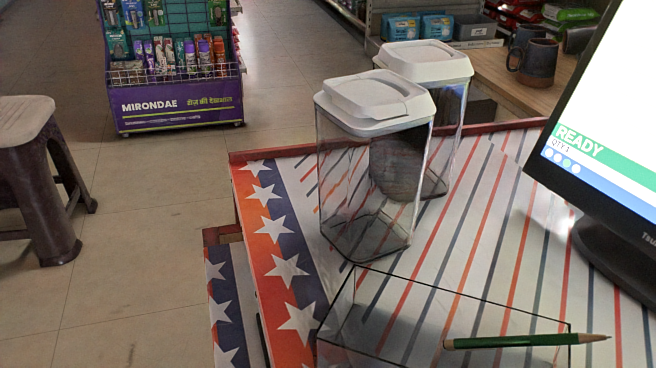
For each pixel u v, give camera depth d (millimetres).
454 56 615
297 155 801
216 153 2468
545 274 573
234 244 768
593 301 538
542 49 1278
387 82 548
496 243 619
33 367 1402
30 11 4776
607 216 582
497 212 676
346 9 4289
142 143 2544
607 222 581
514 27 3860
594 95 610
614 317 519
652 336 498
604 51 604
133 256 1807
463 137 865
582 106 621
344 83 535
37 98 1788
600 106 602
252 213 664
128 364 1416
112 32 2439
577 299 540
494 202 696
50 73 3372
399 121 489
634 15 578
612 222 576
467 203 693
